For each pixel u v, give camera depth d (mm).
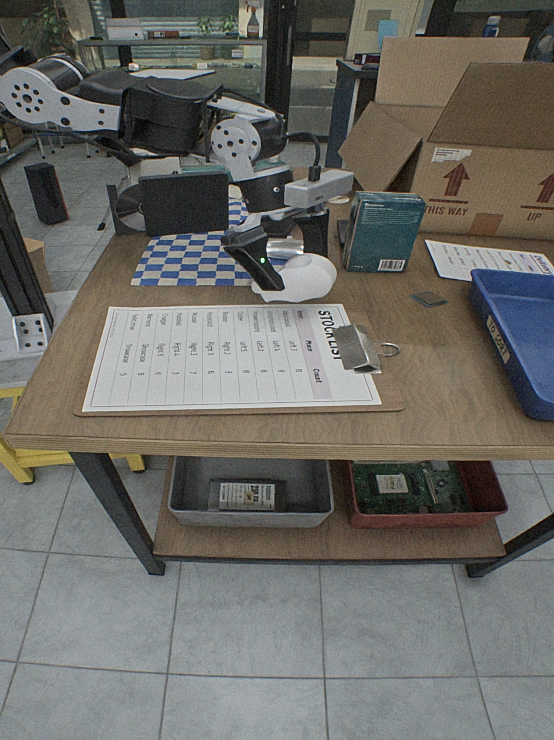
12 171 3286
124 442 452
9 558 1054
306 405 479
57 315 1019
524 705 813
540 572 1019
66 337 569
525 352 546
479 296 591
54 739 774
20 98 419
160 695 835
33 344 934
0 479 1226
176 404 480
